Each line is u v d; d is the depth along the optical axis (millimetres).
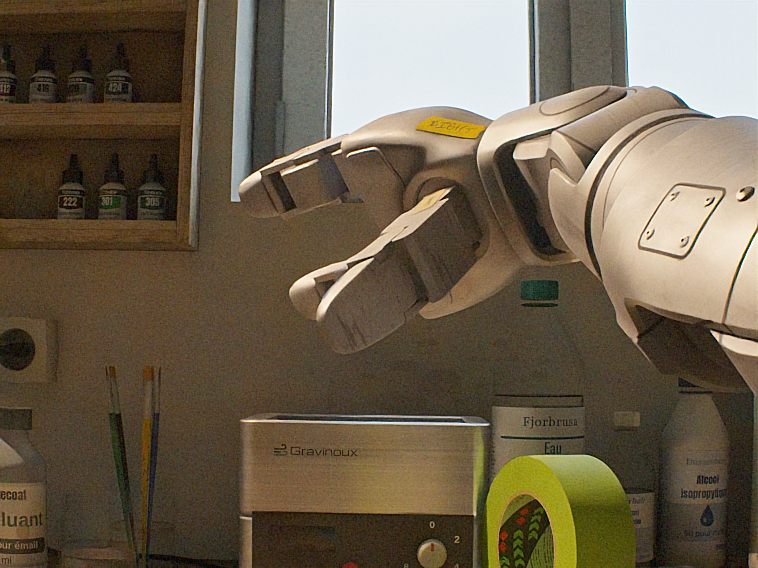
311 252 1093
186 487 1073
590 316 1100
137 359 1079
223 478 1075
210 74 1099
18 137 1071
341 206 1097
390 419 942
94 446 1072
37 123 1014
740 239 217
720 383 272
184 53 1024
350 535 825
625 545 719
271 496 831
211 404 1079
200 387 1080
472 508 826
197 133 1053
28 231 1008
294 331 1087
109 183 1040
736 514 1094
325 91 1323
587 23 1329
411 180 439
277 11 1350
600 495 730
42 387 1073
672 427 1021
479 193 419
